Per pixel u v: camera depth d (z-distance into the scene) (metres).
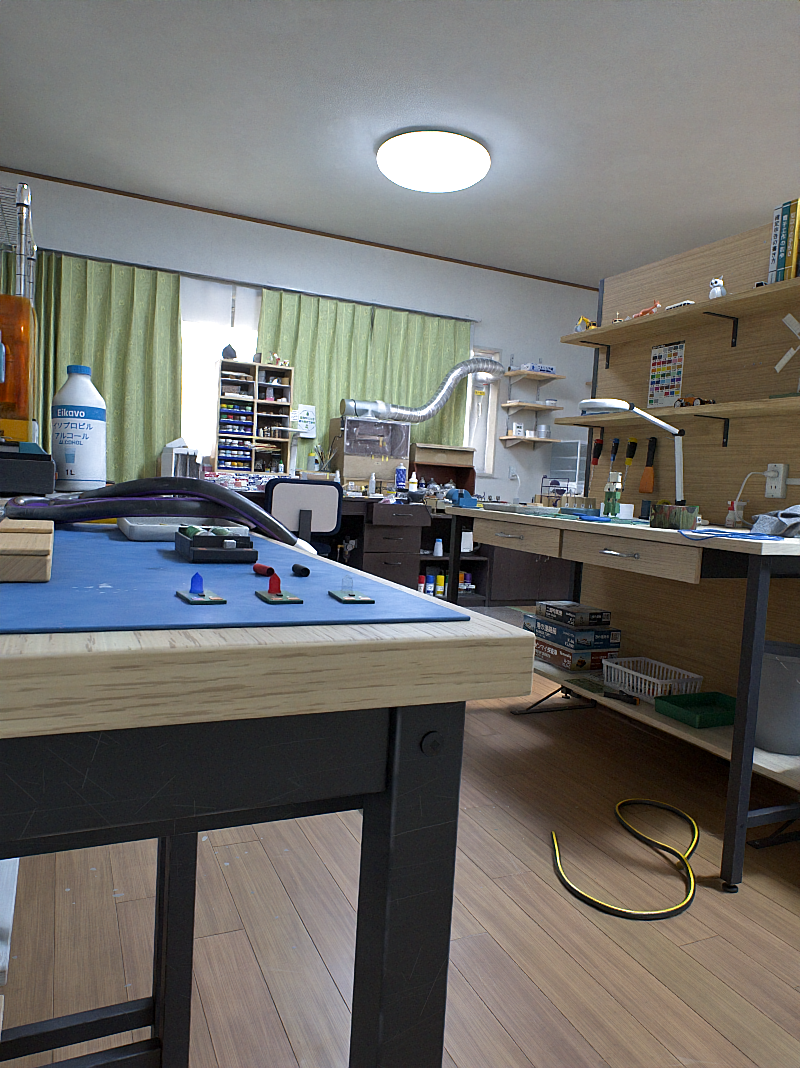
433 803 0.287
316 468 4.664
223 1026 1.063
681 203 4.030
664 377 2.484
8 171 4.076
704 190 3.844
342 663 0.250
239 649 0.235
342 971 1.196
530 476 5.690
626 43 2.633
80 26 2.723
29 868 1.445
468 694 0.272
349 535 4.501
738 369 2.213
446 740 0.287
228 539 0.435
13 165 4.043
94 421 1.349
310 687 0.246
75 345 4.248
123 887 1.399
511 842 1.666
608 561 1.851
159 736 0.246
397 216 4.478
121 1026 0.868
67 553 0.428
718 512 2.268
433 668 0.264
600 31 2.574
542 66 2.806
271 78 3.003
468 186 3.969
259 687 0.238
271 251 4.720
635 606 2.584
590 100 3.029
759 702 1.787
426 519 4.319
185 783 0.251
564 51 2.703
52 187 4.180
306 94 3.113
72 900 1.348
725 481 2.247
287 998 1.127
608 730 2.498
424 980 0.292
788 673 1.739
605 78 2.863
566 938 1.320
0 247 4.101
